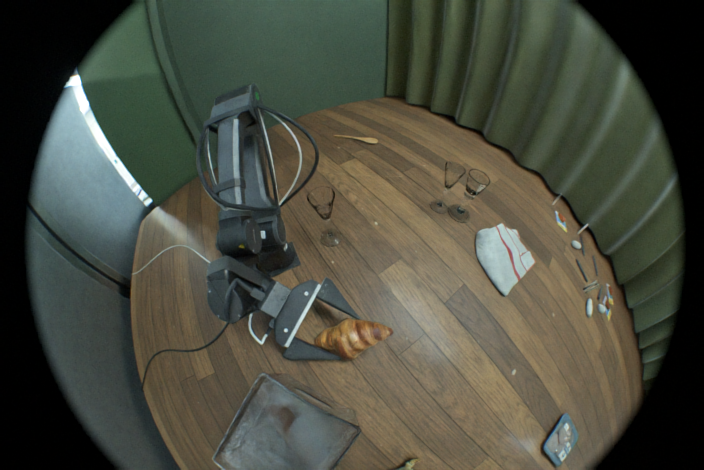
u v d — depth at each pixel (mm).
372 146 757
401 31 692
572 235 485
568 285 374
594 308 296
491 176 660
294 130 901
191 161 669
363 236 506
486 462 150
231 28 338
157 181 579
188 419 209
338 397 300
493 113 683
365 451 225
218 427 222
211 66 456
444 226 518
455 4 297
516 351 310
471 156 739
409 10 520
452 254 468
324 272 454
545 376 245
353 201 576
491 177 656
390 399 294
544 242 474
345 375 327
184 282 435
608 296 292
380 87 1144
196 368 303
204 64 421
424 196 583
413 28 582
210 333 361
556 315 333
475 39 420
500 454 152
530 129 549
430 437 232
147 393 205
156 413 176
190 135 574
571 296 351
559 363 250
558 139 467
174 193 702
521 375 271
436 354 339
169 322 361
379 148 747
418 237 500
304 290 289
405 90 1122
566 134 409
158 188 606
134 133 330
